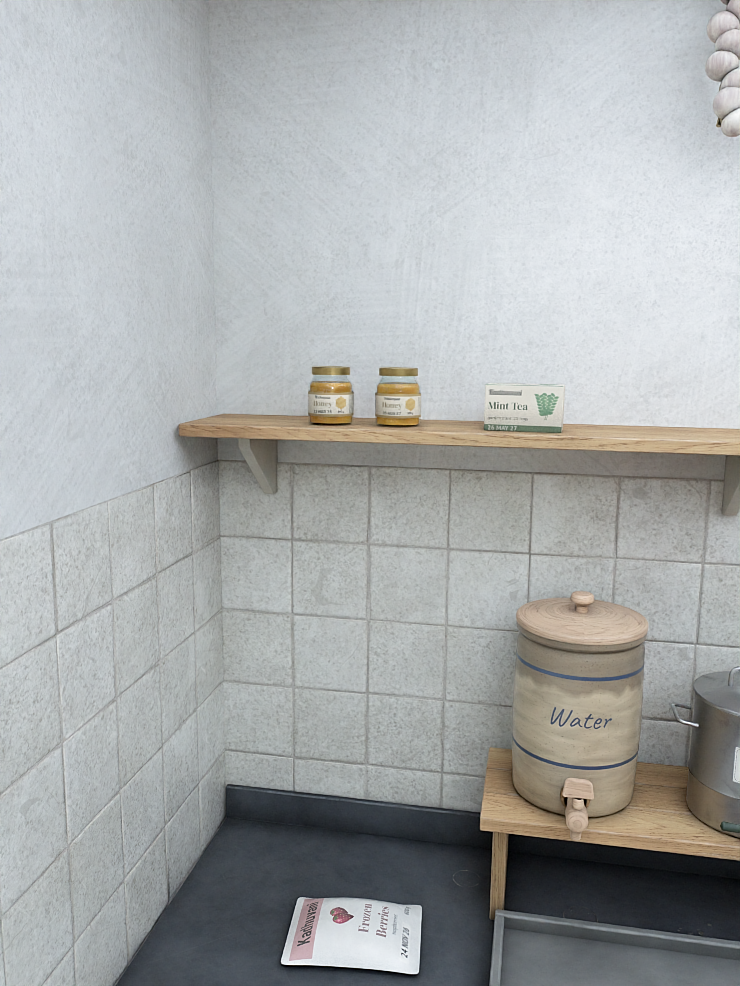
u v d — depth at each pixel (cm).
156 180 136.4
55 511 111.9
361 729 171.8
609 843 136.2
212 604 167.8
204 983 132.7
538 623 139.4
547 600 151.7
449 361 156.4
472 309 154.0
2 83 97.1
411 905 149.9
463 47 146.8
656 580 155.5
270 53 153.1
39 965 112.3
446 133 149.7
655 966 135.8
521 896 154.4
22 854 107.2
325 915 143.1
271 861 163.9
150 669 141.9
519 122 147.1
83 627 119.4
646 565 155.4
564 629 136.4
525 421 138.8
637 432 140.5
